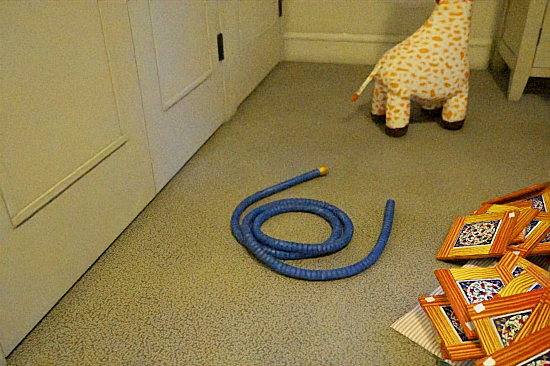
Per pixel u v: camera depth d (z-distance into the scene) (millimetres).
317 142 1277
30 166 655
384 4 1853
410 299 742
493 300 620
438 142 1261
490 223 819
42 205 680
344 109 1496
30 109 644
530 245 757
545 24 1416
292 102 1564
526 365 554
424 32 1237
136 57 893
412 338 668
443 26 1213
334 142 1274
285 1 1938
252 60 1616
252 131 1353
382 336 677
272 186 1032
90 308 738
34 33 637
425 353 649
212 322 707
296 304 737
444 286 668
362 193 1033
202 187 1071
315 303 738
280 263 792
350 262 825
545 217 793
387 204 961
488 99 1552
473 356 598
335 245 831
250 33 1564
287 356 649
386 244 869
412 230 906
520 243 776
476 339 620
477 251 775
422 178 1088
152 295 762
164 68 1005
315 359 644
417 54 1216
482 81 1725
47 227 701
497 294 637
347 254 845
